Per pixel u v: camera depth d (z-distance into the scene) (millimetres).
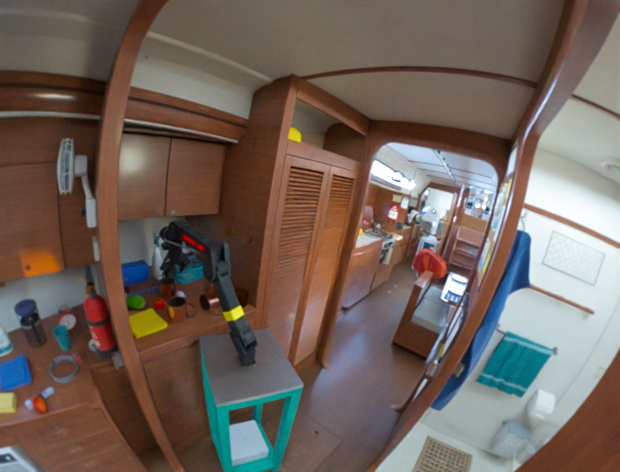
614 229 630
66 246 657
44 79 317
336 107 1168
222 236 1319
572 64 167
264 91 997
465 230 4657
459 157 2032
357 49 602
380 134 1479
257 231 1123
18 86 246
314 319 1767
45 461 301
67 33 280
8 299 551
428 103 935
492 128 947
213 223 1366
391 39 501
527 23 221
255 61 760
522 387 961
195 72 754
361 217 1670
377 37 508
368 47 576
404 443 1300
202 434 1126
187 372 932
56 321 768
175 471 837
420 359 2274
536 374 906
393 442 1025
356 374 1989
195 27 487
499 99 621
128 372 594
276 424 1382
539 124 434
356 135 1586
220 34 546
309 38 572
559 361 866
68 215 639
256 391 708
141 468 727
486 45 370
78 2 203
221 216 1303
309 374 1914
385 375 2009
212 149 1144
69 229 655
